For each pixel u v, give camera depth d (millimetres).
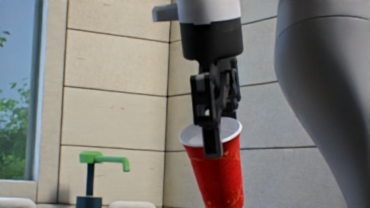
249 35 1456
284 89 594
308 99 568
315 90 561
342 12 571
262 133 1400
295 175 1318
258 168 1402
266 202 1375
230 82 1053
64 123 1563
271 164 1372
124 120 1628
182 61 1641
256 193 1400
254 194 1405
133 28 1651
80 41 1590
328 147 560
